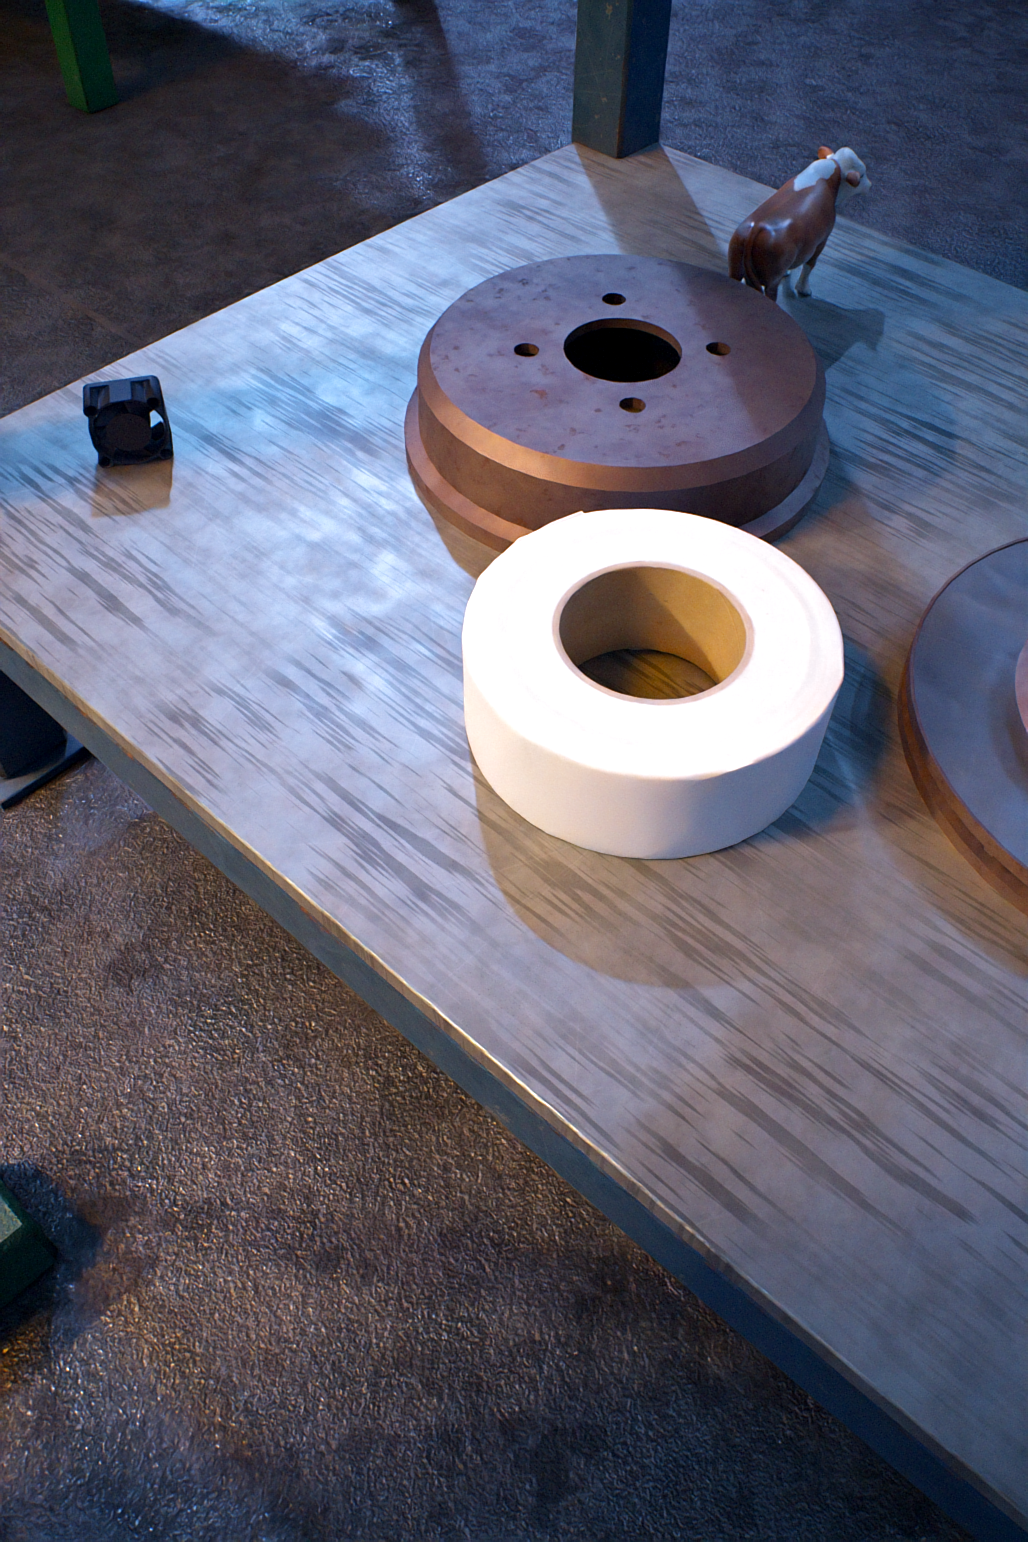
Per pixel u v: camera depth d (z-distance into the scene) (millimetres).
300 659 558
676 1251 416
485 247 802
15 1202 561
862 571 601
